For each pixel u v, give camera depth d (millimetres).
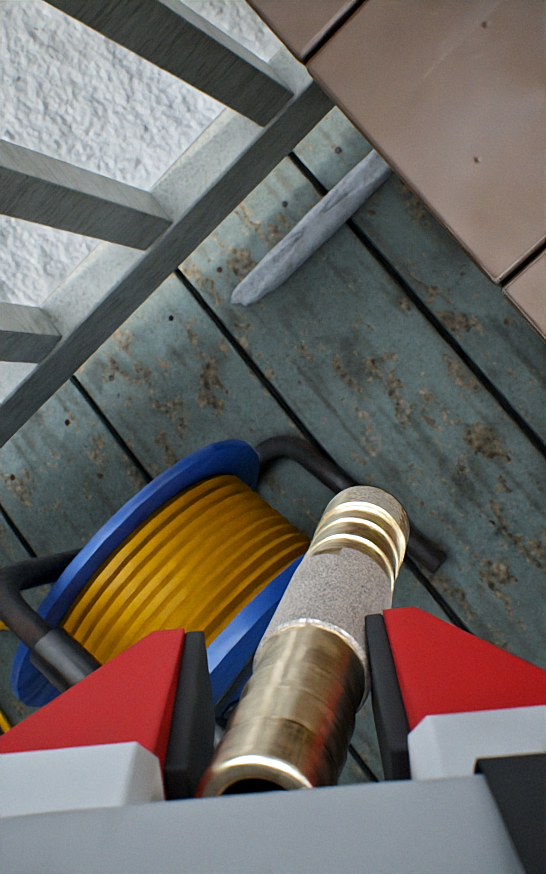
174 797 97
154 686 105
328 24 425
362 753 973
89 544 746
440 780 68
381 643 114
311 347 979
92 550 744
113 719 99
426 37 411
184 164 847
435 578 944
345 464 971
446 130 409
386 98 417
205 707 115
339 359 970
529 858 57
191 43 677
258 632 746
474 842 62
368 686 116
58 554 793
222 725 725
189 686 109
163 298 1032
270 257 975
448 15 408
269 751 92
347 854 62
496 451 921
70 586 750
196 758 103
